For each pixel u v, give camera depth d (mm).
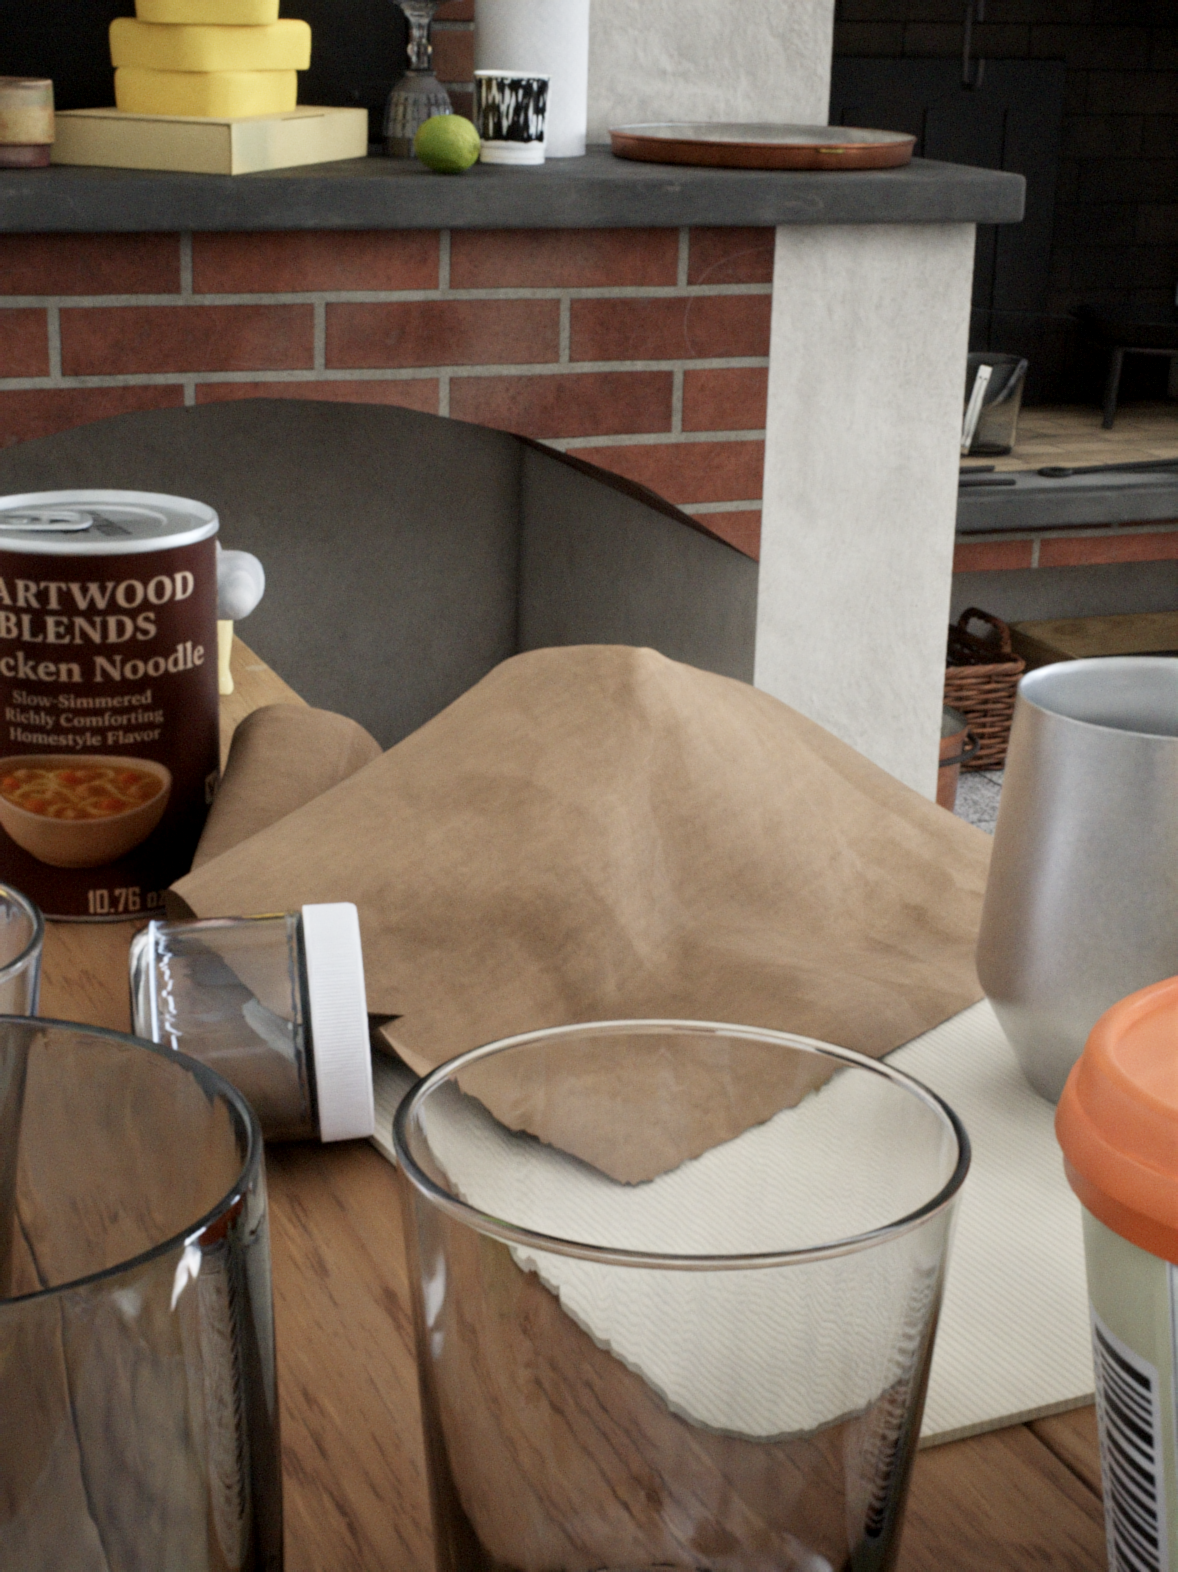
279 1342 564
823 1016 708
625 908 733
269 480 3563
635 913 737
